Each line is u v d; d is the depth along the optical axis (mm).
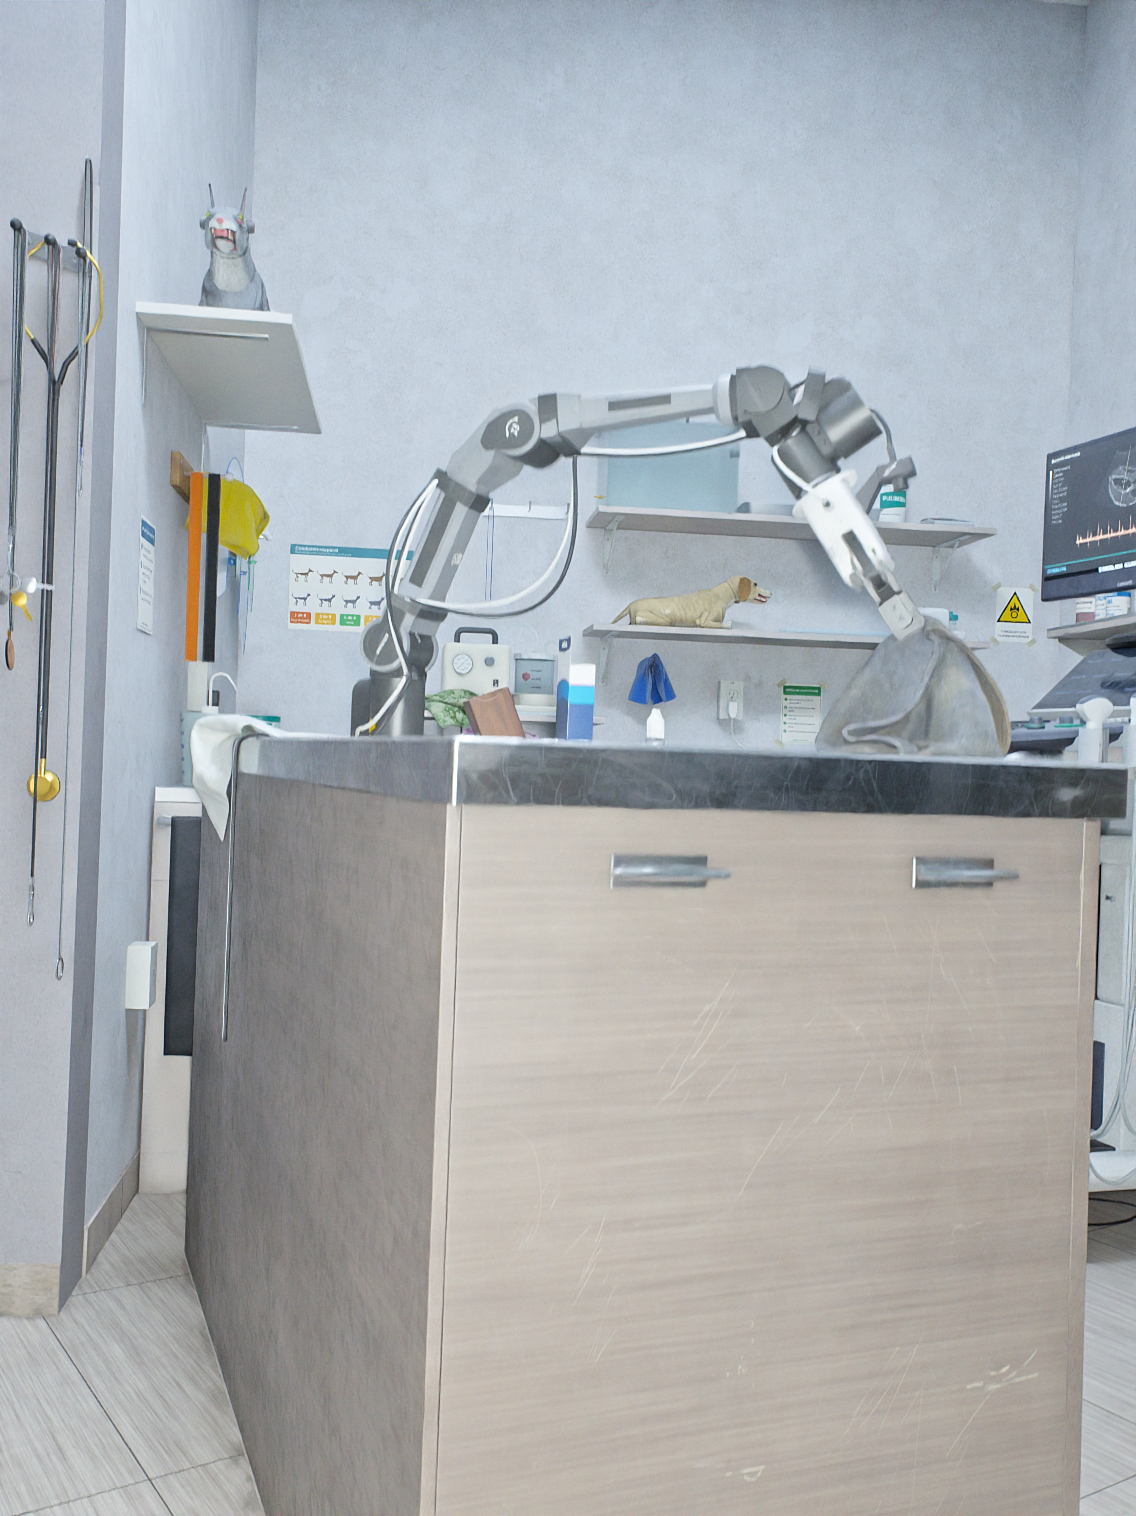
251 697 3985
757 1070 1110
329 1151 1337
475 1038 1020
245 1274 1770
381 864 1185
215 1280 2015
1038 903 1214
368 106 4016
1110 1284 2401
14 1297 2100
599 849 1055
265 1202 1654
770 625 4168
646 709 4124
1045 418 4268
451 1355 1017
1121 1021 2548
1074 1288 1237
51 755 2108
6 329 2097
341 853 1334
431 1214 1010
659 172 4119
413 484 4037
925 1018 1171
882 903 1153
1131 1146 2547
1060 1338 1229
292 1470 1444
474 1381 1024
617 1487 1069
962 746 1306
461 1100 1017
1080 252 4245
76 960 2131
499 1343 1031
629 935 1066
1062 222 4271
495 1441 1031
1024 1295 1214
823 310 4182
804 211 4173
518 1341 1037
